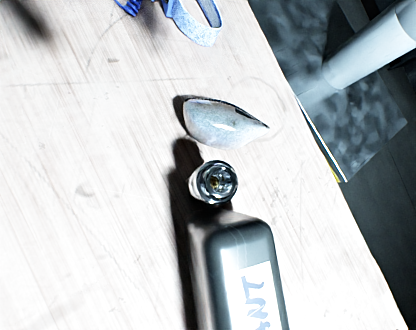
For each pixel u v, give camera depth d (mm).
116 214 132
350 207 1275
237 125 122
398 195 1438
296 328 158
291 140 188
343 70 385
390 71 1662
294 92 390
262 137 178
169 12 161
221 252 71
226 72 178
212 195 91
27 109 126
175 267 138
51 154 126
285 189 177
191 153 155
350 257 187
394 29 297
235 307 69
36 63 132
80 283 120
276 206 171
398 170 1484
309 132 197
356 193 1311
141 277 130
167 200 143
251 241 76
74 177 128
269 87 190
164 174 146
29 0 137
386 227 1347
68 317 115
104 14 151
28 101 127
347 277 182
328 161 406
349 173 401
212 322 72
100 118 138
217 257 71
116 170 136
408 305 1293
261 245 76
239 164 166
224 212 113
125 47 152
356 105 442
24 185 119
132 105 147
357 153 418
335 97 425
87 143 133
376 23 318
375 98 467
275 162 178
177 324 132
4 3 131
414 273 1358
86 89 139
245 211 161
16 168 119
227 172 95
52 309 114
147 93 152
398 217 1400
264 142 178
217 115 118
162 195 143
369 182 1367
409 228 1417
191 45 171
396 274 1305
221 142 128
